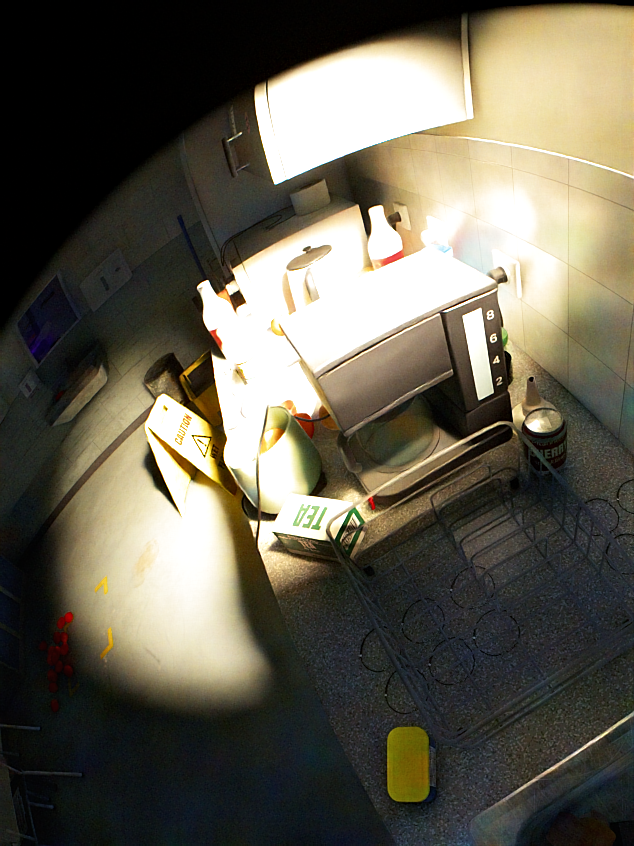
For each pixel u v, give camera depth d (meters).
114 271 0.926
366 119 0.303
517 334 0.853
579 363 0.749
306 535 0.678
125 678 1.621
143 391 1.905
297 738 1.575
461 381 0.620
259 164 0.333
